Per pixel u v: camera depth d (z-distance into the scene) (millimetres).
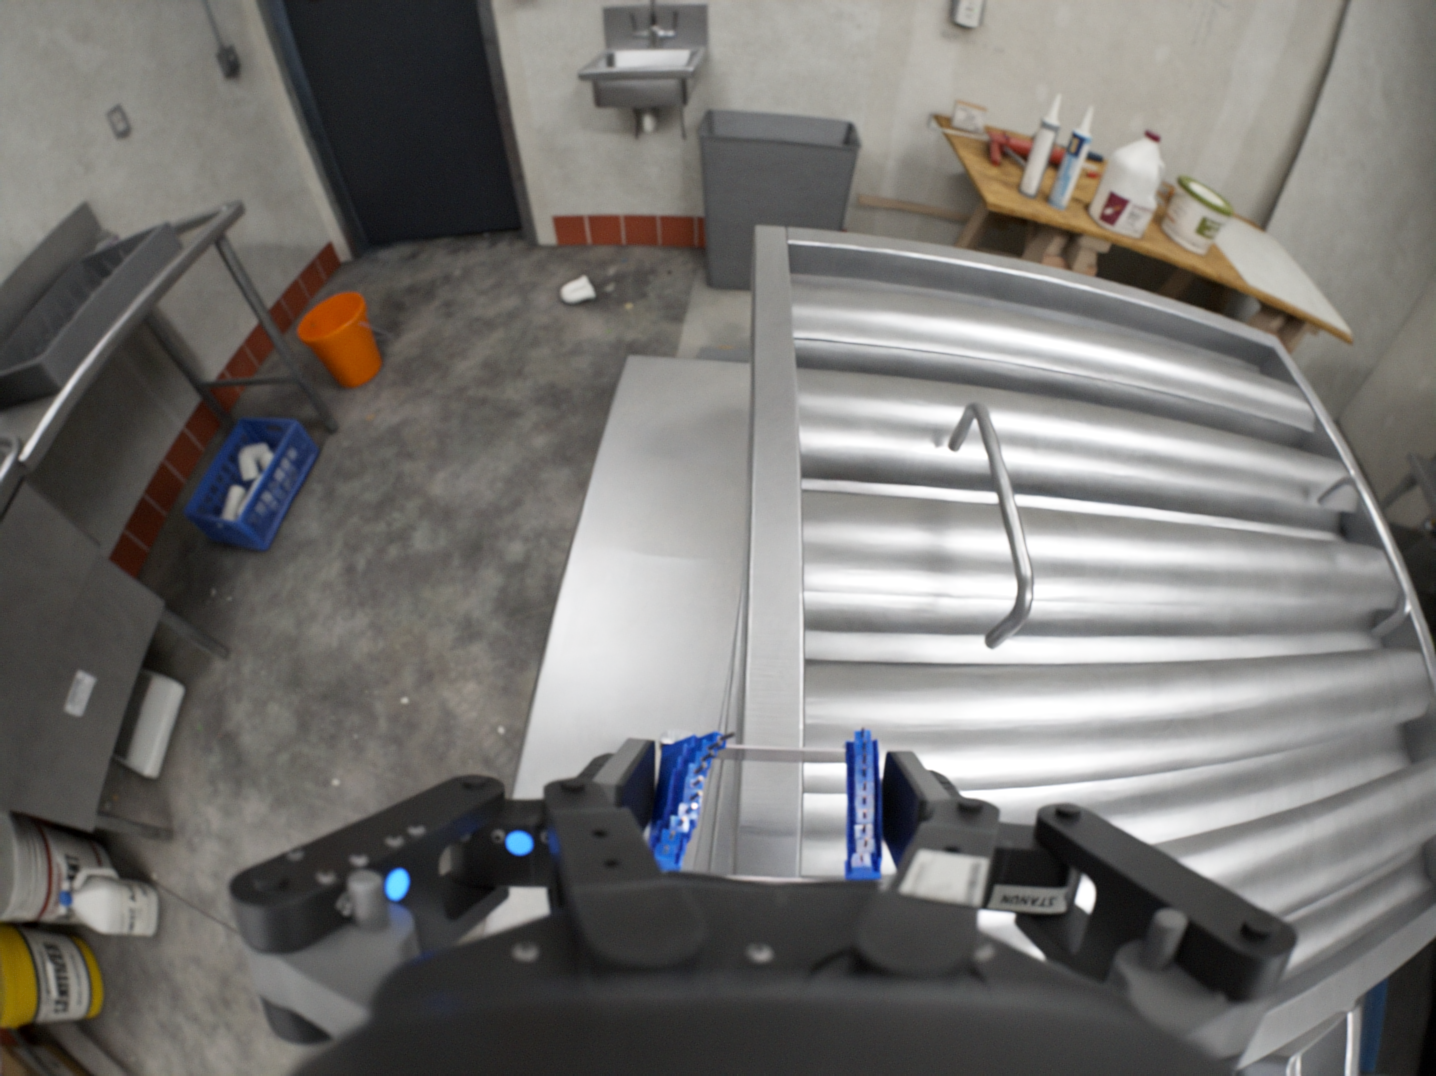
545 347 1912
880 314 316
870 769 129
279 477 1519
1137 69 1190
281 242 1906
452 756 1221
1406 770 159
